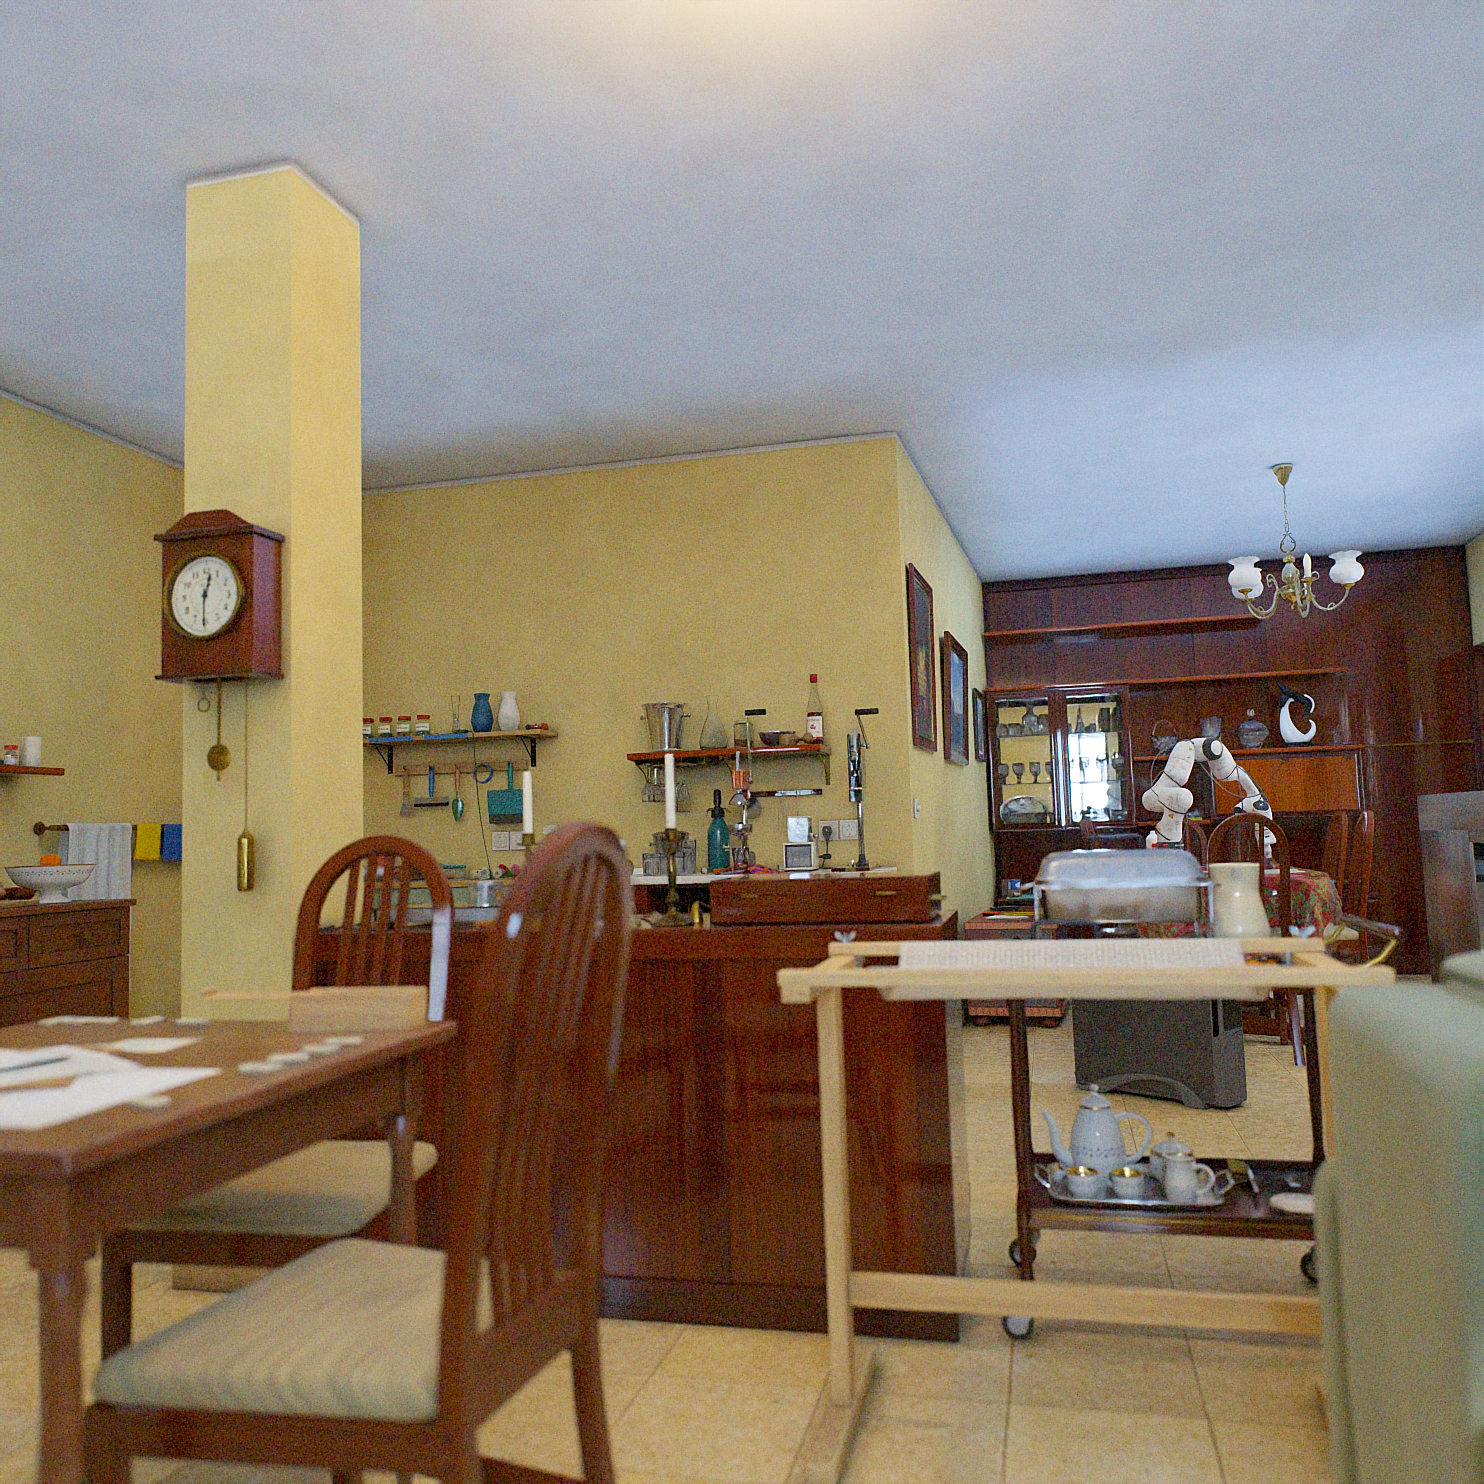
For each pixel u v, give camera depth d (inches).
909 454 211.70
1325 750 289.17
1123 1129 154.59
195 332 116.15
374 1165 79.20
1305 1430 77.42
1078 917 96.44
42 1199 45.95
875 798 195.53
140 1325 100.80
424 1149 83.90
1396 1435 45.78
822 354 166.06
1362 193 127.63
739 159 117.40
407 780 214.41
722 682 203.18
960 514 253.46
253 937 109.94
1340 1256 55.00
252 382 114.18
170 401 175.64
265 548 109.68
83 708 180.66
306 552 114.17
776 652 201.27
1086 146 117.08
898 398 183.98
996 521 260.26
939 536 245.67
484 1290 56.43
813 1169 96.17
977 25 98.88
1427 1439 40.96
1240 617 299.26
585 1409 57.24
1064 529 269.27
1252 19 99.24
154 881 193.15
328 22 96.02
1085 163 120.10
